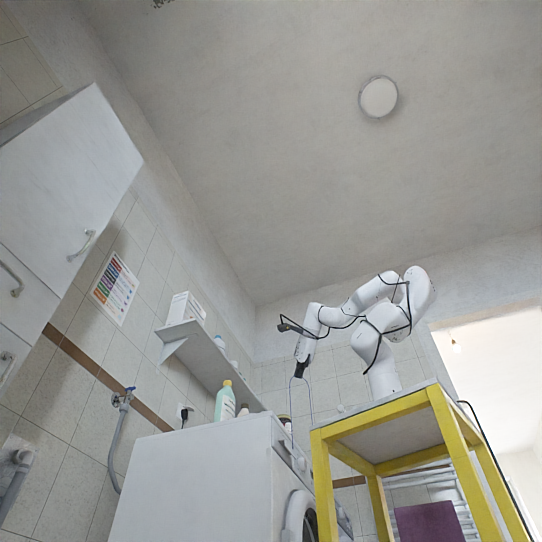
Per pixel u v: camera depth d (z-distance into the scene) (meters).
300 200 2.832
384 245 3.133
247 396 2.204
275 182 2.728
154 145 2.413
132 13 2.030
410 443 1.077
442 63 2.225
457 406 0.941
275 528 0.998
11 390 1.041
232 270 3.229
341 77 2.267
